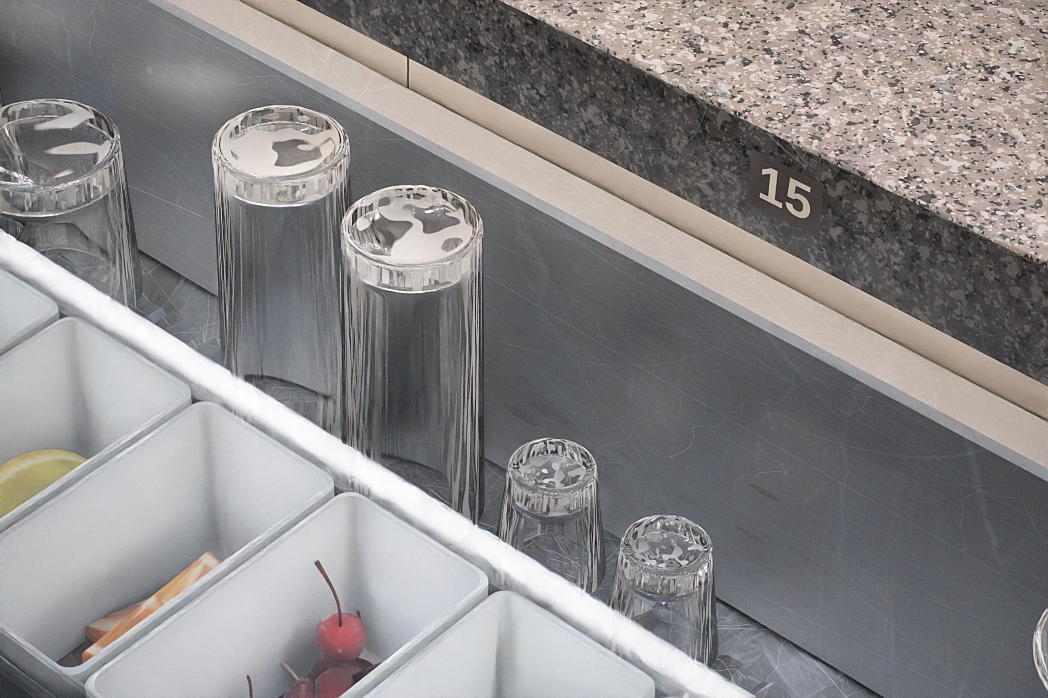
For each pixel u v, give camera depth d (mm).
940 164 871
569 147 1116
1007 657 1043
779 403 1060
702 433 1102
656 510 1148
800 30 930
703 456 1109
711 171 914
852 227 882
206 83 1218
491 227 1129
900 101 898
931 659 1074
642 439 1130
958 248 854
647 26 930
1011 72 913
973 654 1056
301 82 1169
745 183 906
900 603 1070
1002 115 893
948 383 1018
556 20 932
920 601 1062
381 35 998
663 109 915
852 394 1029
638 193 1101
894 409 1018
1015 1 948
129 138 1283
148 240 1316
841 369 1027
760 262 1072
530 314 1140
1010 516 1004
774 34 928
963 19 938
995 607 1034
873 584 1076
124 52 1250
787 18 936
